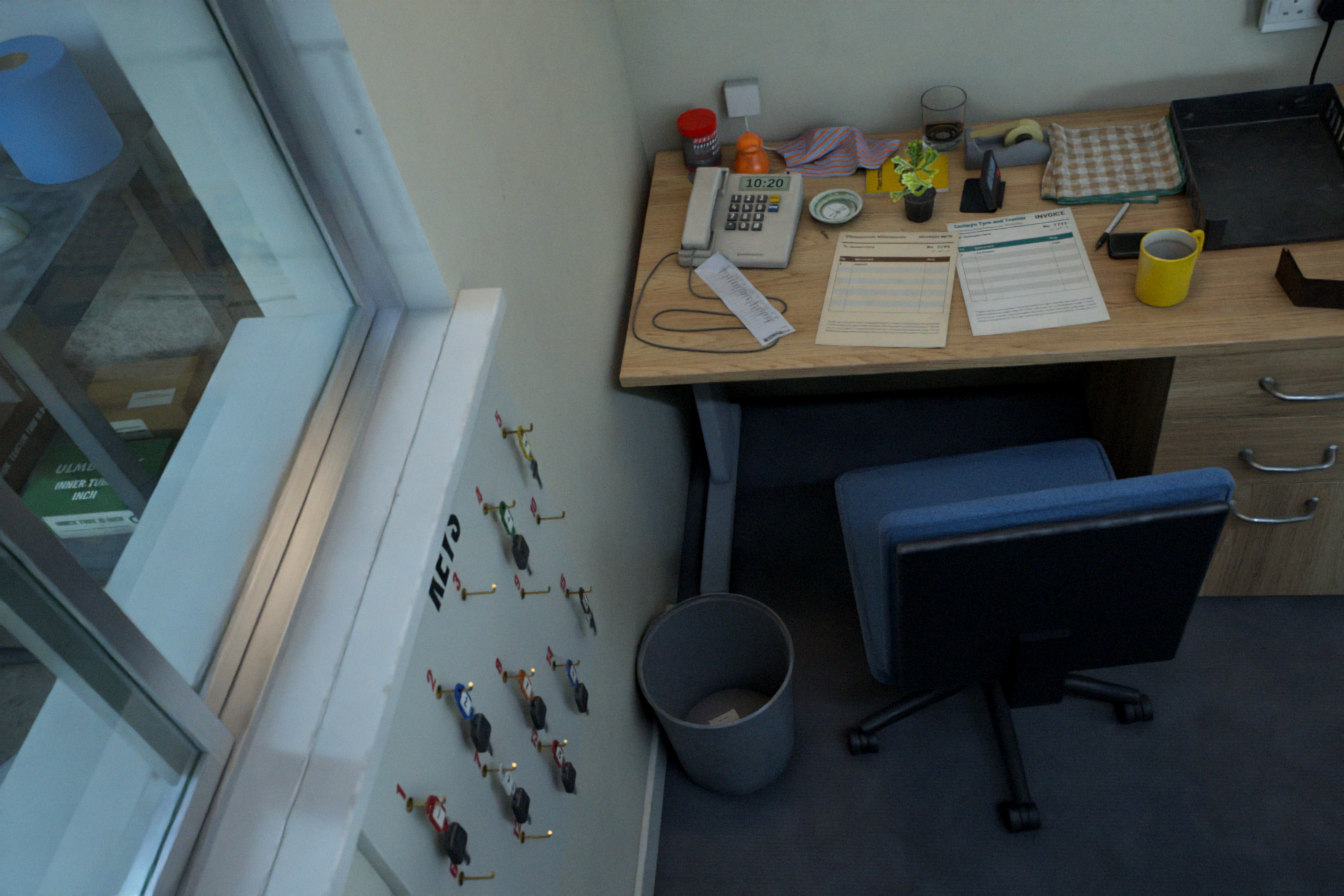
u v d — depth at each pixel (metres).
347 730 0.967
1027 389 2.837
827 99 2.323
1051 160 2.174
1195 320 1.889
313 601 1.061
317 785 0.938
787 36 2.233
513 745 1.398
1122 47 2.211
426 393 1.225
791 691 2.149
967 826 2.155
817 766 2.270
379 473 1.156
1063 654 1.709
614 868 1.932
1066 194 2.114
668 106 2.358
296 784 0.941
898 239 2.126
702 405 2.534
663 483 2.480
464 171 1.370
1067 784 2.182
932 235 2.118
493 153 1.476
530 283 1.603
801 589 2.545
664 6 2.206
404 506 1.122
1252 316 1.877
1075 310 1.942
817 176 2.285
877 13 2.189
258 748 0.968
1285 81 2.245
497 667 1.350
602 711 1.893
